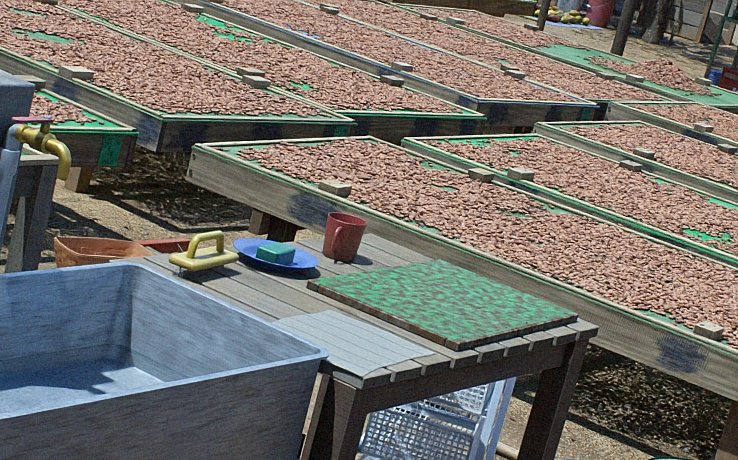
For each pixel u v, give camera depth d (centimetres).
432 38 1095.4
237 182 624.9
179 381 276.1
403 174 672.8
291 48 931.9
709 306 577.4
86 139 611.7
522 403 580.1
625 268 606.4
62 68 701.2
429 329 338.9
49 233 640.5
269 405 299.4
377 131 798.9
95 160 618.3
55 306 319.3
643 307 557.9
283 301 341.0
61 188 707.7
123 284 332.6
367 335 331.4
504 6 1575.7
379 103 816.7
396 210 608.7
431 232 586.1
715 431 601.4
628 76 1152.4
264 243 370.9
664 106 1031.1
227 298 333.2
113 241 597.5
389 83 884.8
